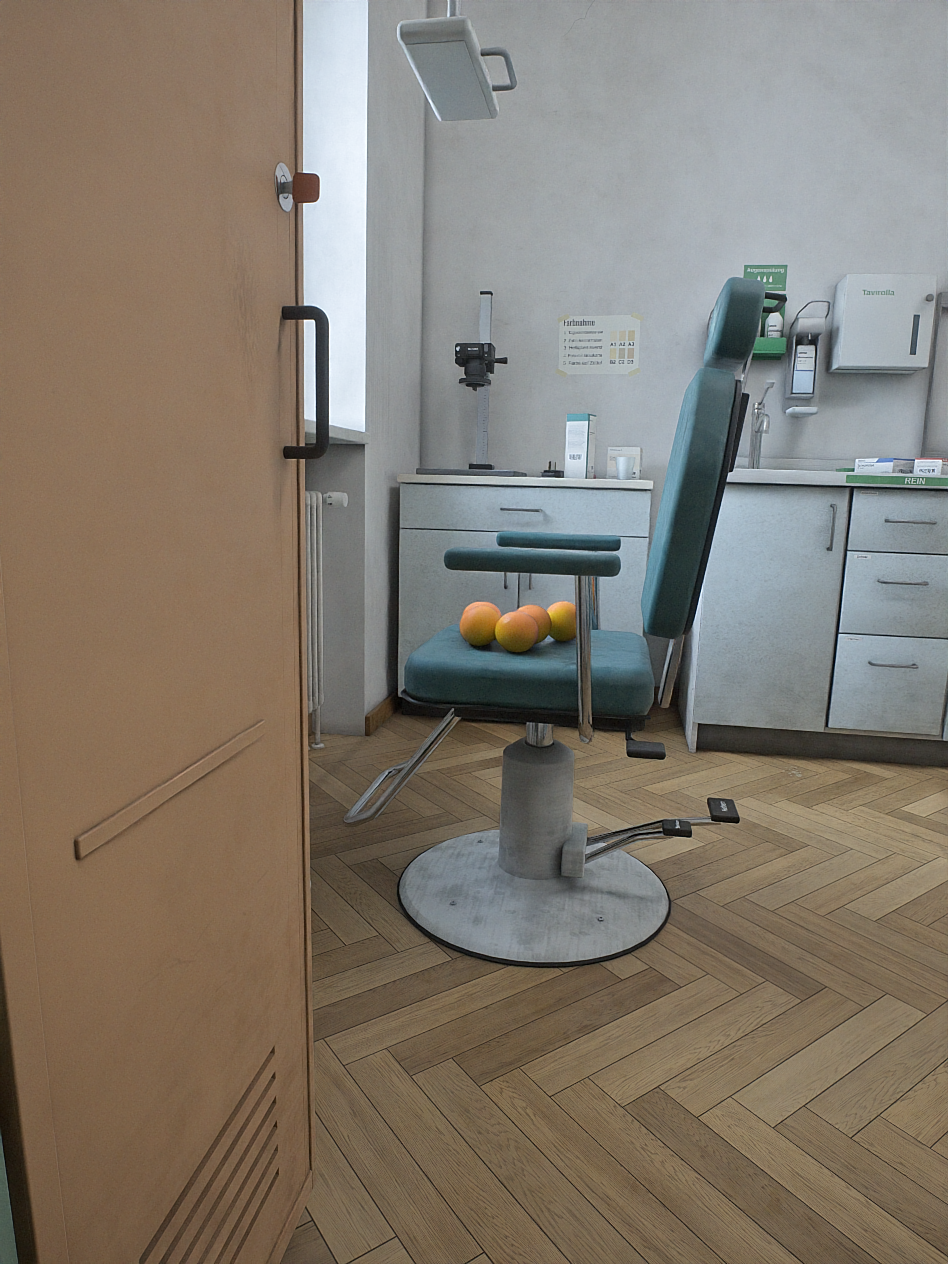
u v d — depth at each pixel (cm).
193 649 53.3
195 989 55.9
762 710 250.1
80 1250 44.0
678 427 155.0
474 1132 102.7
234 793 60.4
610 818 204.6
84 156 39.5
